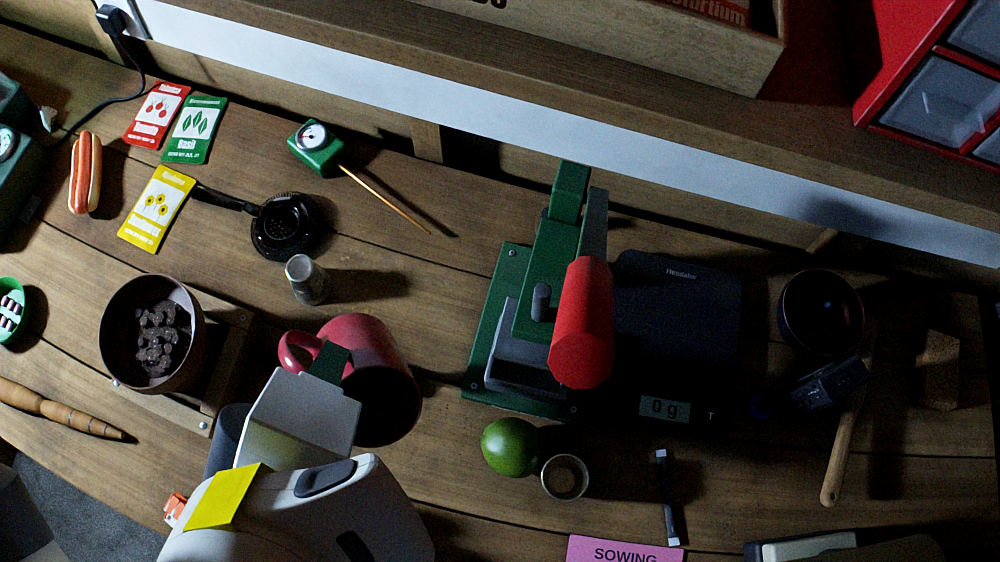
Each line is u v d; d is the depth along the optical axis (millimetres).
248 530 157
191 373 397
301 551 169
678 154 651
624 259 710
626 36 301
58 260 428
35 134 478
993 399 982
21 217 419
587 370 206
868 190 340
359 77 586
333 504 187
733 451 630
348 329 417
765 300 762
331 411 266
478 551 478
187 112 601
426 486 498
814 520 606
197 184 566
